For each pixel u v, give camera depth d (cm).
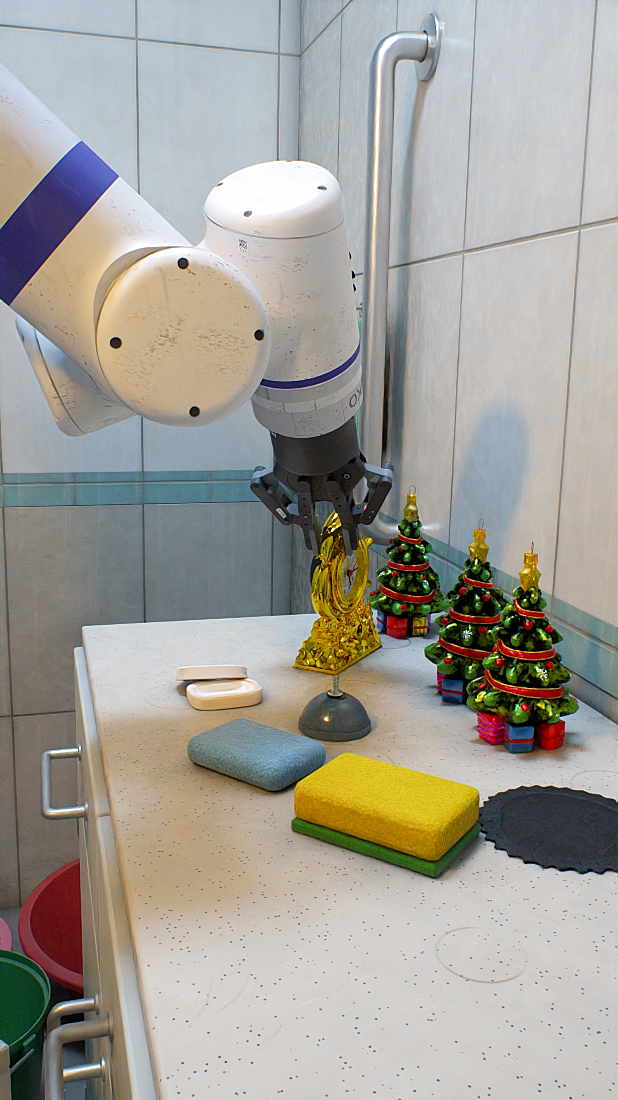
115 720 81.7
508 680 75.3
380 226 119.1
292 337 72.0
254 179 70.1
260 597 191.7
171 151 170.8
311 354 73.5
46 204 50.9
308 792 62.4
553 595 93.8
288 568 192.0
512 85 98.2
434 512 121.4
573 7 86.9
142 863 59.2
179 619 188.2
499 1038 44.8
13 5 159.8
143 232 53.5
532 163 94.9
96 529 180.5
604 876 58.9
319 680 92.7
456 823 59.8
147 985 48.0
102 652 99.7
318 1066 42.8
